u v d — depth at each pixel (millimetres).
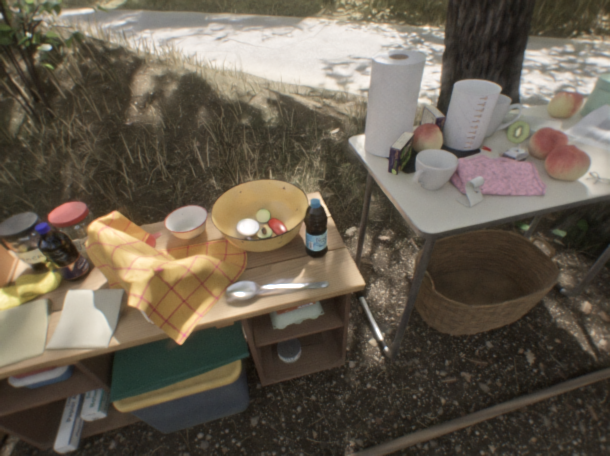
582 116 1003
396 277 1433
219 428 1018
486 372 1111
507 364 1128
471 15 1721
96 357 840
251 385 1112
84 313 707
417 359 1148
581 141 887
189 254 850
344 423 1014
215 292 744
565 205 700
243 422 1028
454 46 1882
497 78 1818
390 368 1136
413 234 1621
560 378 1085
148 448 987
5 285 787
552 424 986
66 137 1582
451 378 1093
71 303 718
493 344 1183
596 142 880
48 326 705
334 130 2000
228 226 871
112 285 772
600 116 962
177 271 670
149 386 835
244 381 989
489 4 1664
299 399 1073
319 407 1052
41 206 1514
